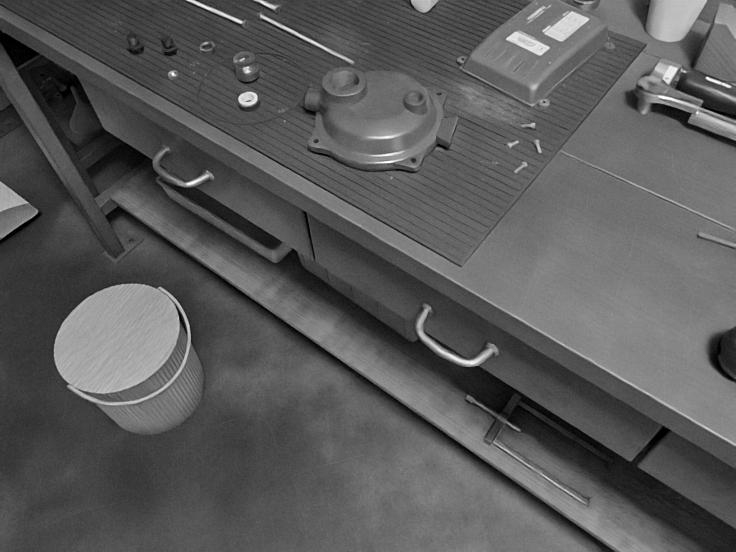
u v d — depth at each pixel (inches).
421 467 57.18
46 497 57.30
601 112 31.30
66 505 56.80
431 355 54.08
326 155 30.26
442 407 51.36
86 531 55.42
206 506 56.14
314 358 63.99
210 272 70.75
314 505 55.73
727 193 27.97
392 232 27.65
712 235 26.71
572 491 46.68
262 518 55.32
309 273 59.59
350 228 28.56
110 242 70.37
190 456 58.81
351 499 55.87
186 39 36.12
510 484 55.94
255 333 65.98
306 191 29.27
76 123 71.83
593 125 30.81
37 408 62.34
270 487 56.82
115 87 34.70
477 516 54.54
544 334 24.46
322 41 35.44
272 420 60.43
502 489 55.73
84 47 36.15
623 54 33.51
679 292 25.20
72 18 37.86
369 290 34.78
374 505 55.48
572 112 31.18
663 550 44.51
